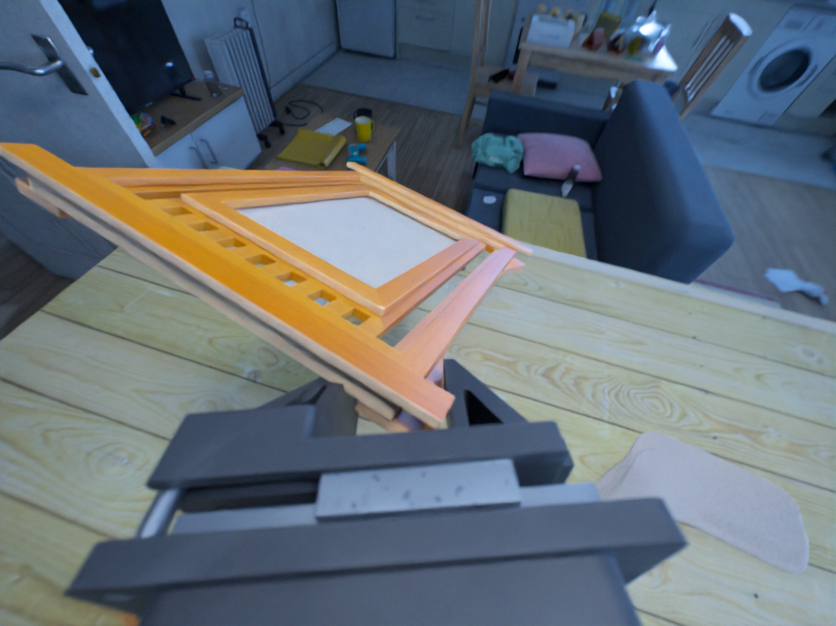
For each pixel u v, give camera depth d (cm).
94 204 11.8
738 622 39.1
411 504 6.2
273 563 5.3
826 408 56.7
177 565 5.4
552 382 55.5
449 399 10.1
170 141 159.3
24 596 35.6
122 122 83.0
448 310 15.8
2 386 48.1
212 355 53.5
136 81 155.0
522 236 125.6
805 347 64.2
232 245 15.4
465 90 327.5
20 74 77.4
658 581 40.8
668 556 6.0
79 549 38.2
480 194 154.4
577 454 48.9
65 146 92.4
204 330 56.0
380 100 299.5
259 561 5.4
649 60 187.5
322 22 323.5
